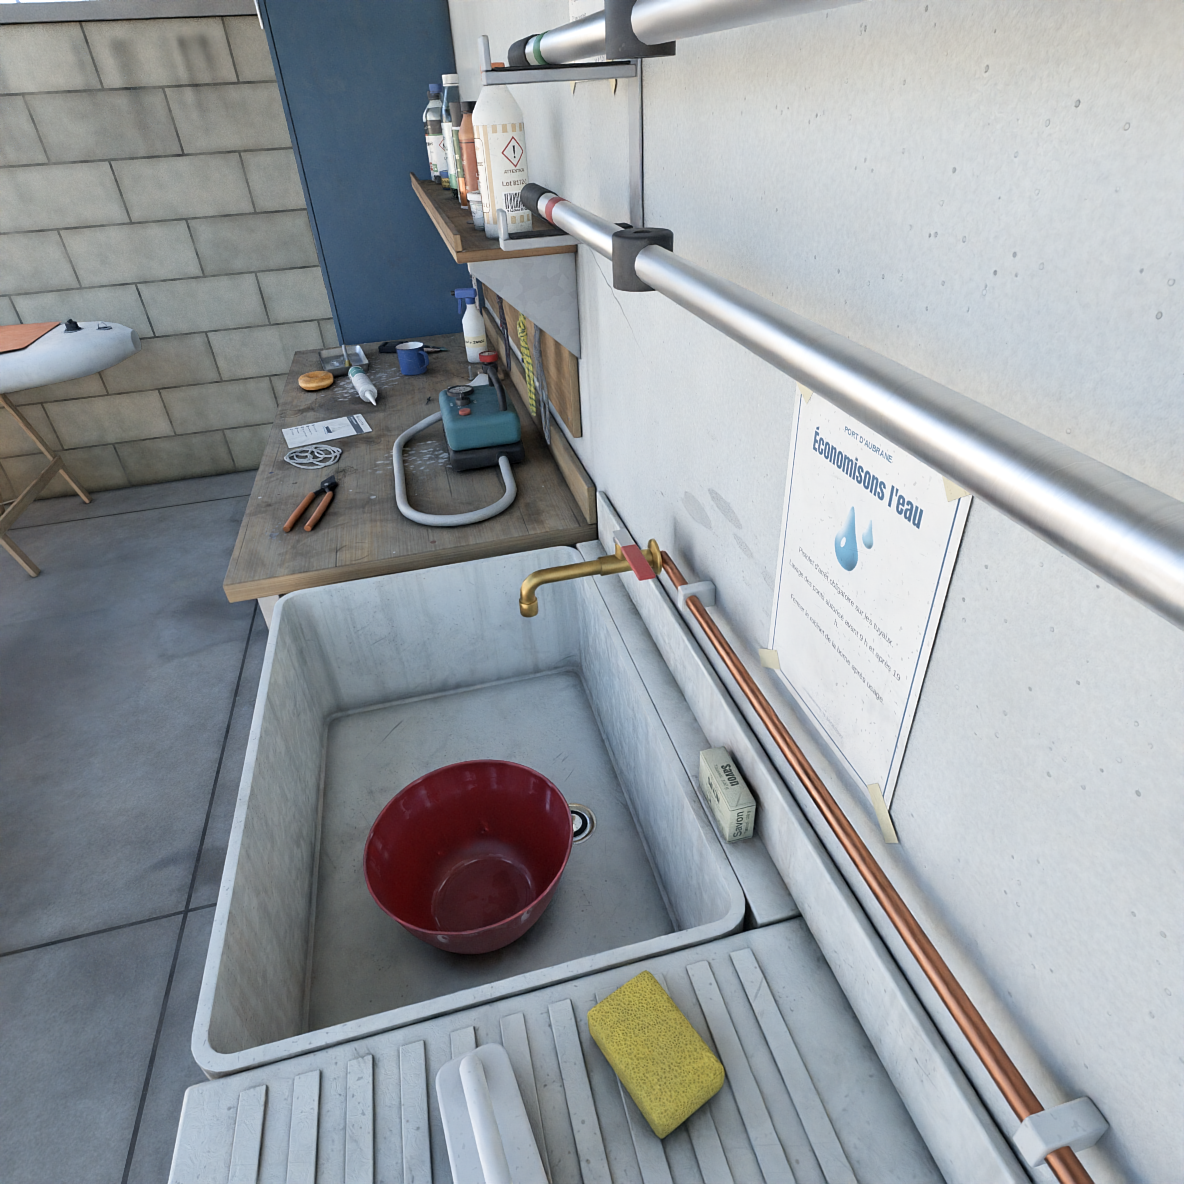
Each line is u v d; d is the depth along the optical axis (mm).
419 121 2386
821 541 591
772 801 758
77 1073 1455
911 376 310
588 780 1270
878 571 520
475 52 1893
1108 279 314
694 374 801
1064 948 410
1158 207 288
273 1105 623
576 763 1304
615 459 1215
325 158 2377
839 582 575
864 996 630
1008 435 258
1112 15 292
